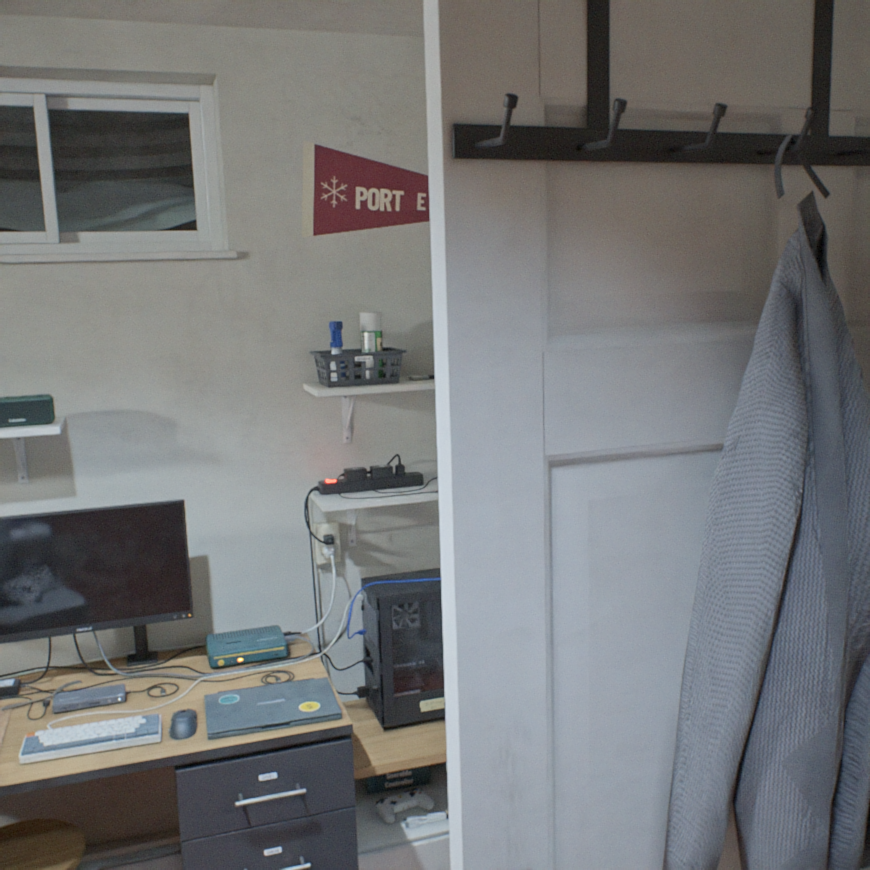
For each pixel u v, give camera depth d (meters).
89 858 2.567
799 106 1.009
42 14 2.257
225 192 2.465
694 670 1.008
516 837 1.017
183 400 2.510
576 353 0.957
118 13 2.268
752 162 0.991
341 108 2.528
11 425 2.243
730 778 0.983
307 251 2.555
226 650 2.444
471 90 0.878
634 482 1.012
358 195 2.574
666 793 1.085
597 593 1.013
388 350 2.623
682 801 1.035
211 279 2.487
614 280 0.965
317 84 2.499
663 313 0.997
